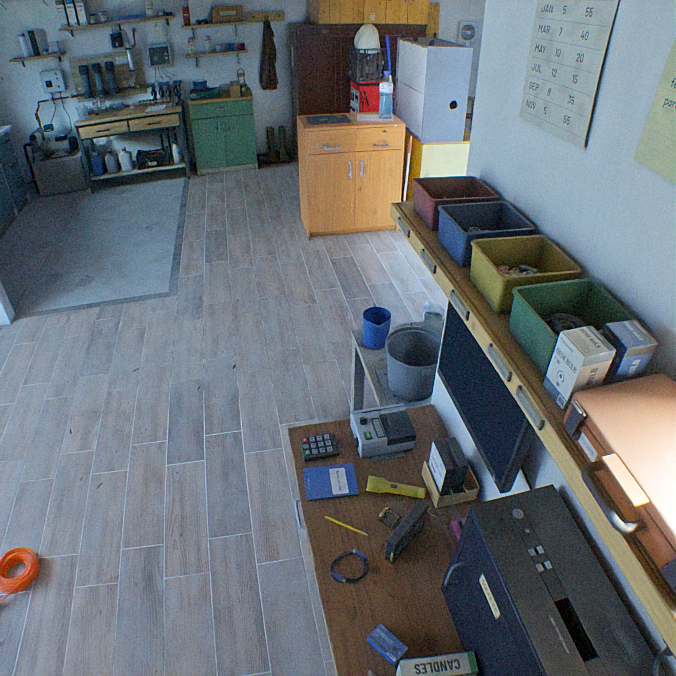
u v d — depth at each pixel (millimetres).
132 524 2079
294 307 3382
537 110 830
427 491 1376
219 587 1867
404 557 1218
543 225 892
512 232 886
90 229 4455
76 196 5169
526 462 1072
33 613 1726
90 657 1614
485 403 1083
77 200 5070
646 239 640
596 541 830
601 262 746
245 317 3296
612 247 714
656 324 644
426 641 1046
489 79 982
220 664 1626
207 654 1653
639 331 614
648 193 621
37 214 4831
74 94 4995
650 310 653
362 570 1192
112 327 3224
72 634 1675
